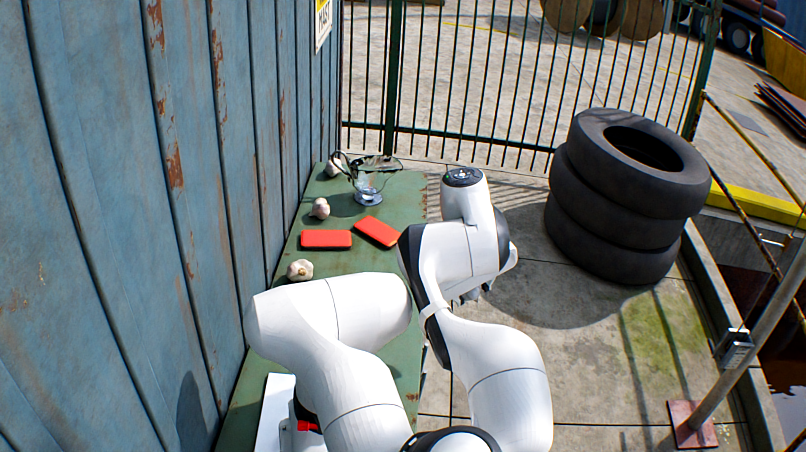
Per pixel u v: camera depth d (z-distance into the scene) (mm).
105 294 533
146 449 678
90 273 509
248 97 980
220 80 795
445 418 2173
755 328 1556
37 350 422
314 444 881
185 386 822
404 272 809
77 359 494
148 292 657
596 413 2127
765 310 1501
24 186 382
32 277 408
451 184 808
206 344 890
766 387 1910
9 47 326
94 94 466
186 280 781
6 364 375
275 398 1064
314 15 1514
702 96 2765
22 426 387
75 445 490
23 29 336
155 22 546
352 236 1495
